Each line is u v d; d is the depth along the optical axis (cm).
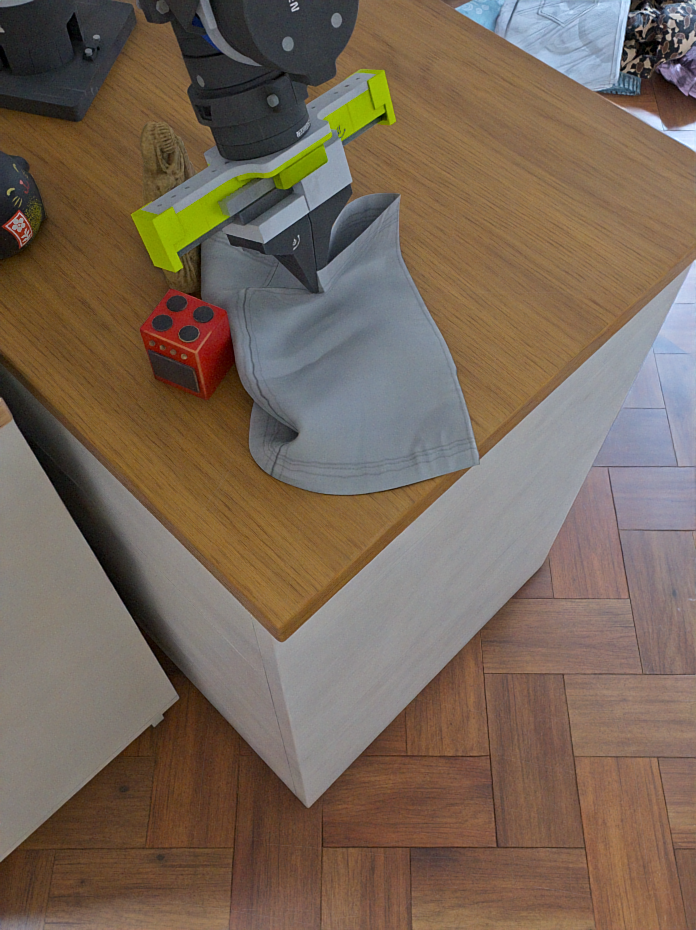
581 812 118.0
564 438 85.7
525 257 68.0
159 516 58.3
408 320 63.8
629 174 72.6
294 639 61.4
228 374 62.3
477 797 118.8
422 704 124.8
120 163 72.6
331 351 61.9
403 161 73.1
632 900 113.0
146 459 58.8
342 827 116.8
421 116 75.8
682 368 154.2
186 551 60.5
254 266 64.3
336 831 116.5
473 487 71.4
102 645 91.5
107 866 114.3
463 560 87.7
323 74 42.4
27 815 106.4
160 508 57.1
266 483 58.0
